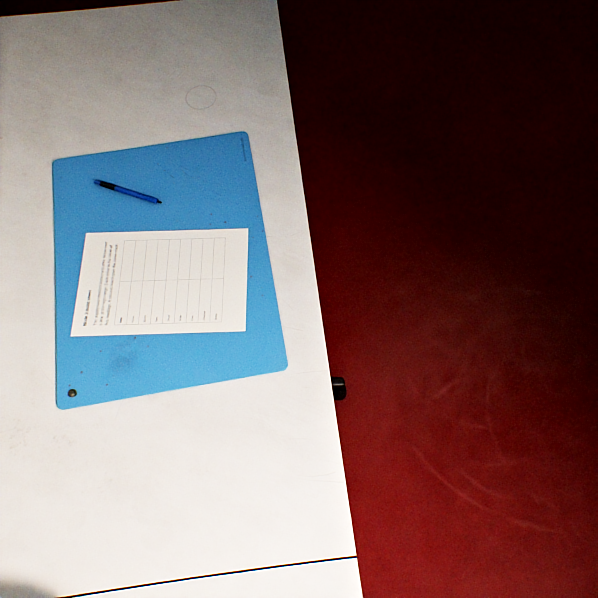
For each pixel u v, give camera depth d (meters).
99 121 1.552
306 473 1.183
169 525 1.159
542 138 2.596
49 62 1.635
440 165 2.571
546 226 2.431
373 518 2.029
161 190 1.459
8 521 1.179
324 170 2.591
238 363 1.276
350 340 2.280
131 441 1.225
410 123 2.665
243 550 1.135
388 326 2.295
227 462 1.199
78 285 1.367
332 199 2.531
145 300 1.343
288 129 1.517
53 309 1.350
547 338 2.247
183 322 1.318
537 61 2.758
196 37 1.649
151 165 1.489
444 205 2.493
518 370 2.204
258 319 1.314
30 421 1.253
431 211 2.485
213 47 1.633
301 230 1.401
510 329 2.267
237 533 1.147
